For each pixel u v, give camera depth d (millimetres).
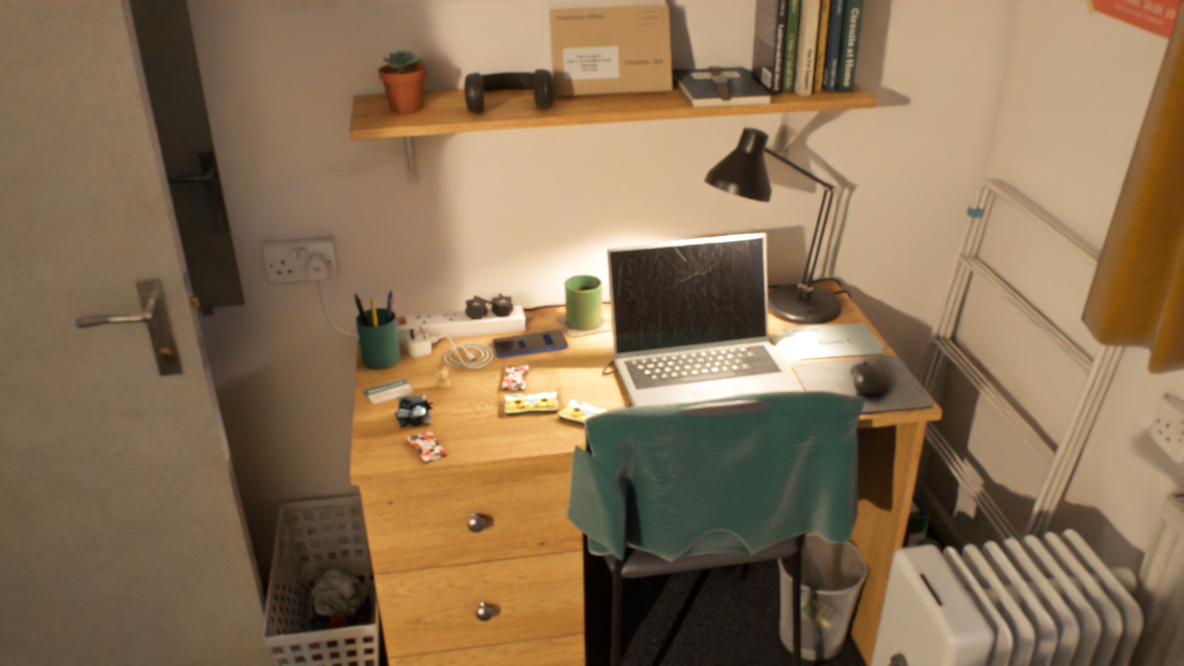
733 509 1867
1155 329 1681
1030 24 2090
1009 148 2219
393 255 2182
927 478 2770
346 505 2455
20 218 1650
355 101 1958
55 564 2008
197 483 1966
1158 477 1828
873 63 2148
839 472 1806
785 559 2353
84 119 1589
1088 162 1949
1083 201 1977
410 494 1819
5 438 1848
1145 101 1768
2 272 1690
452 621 1991
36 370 1790
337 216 2117
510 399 1939
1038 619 1652
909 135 2248
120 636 2128
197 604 2117
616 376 2028
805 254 2356
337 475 2442
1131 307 1672
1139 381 1860
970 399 2498
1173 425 1729
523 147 2111
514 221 2191
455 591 1953
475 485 1834
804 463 1836
